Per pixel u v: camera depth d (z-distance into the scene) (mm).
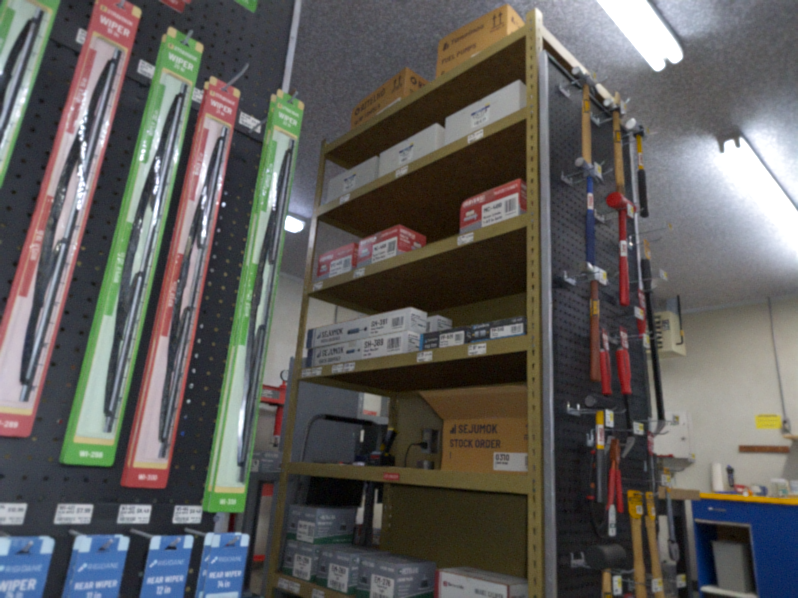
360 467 1941
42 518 746
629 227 2039
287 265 5571
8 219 784
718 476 5329
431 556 2375
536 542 1398
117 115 915
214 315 971
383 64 2739
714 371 5719
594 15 2370
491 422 1773
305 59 2742
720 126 3026
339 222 2729
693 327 5978
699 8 2301
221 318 979
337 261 2403
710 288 5403
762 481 5185
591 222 1640
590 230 1633
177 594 710
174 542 707
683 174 3505
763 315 5528
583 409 1585
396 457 2675
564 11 2361
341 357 2211
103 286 739
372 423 2608
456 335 1793
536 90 1792
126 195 779
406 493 2569
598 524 1532
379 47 2632
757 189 3437
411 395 2707
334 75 2839
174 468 880
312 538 2054
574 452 1512
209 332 959
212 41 1066
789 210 3651
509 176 2214
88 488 793
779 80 2665
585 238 1780
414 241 2198
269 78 1234
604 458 1440
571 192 1769
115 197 890
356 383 2601
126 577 807
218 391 952
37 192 815
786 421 5119
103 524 794
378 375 2346
